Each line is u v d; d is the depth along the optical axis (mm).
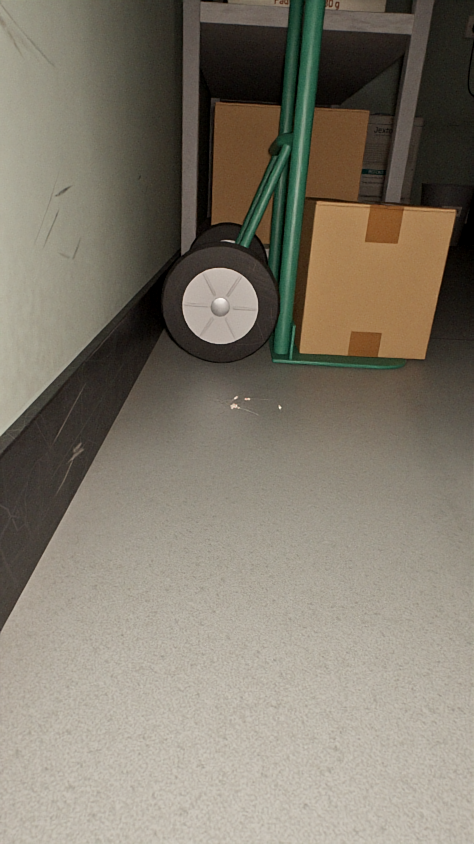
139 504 440
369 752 257
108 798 233
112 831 221
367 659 308
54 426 384
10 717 264
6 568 312
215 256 720
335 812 232
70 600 338
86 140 469
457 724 274
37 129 357
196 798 234
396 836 225
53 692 278
